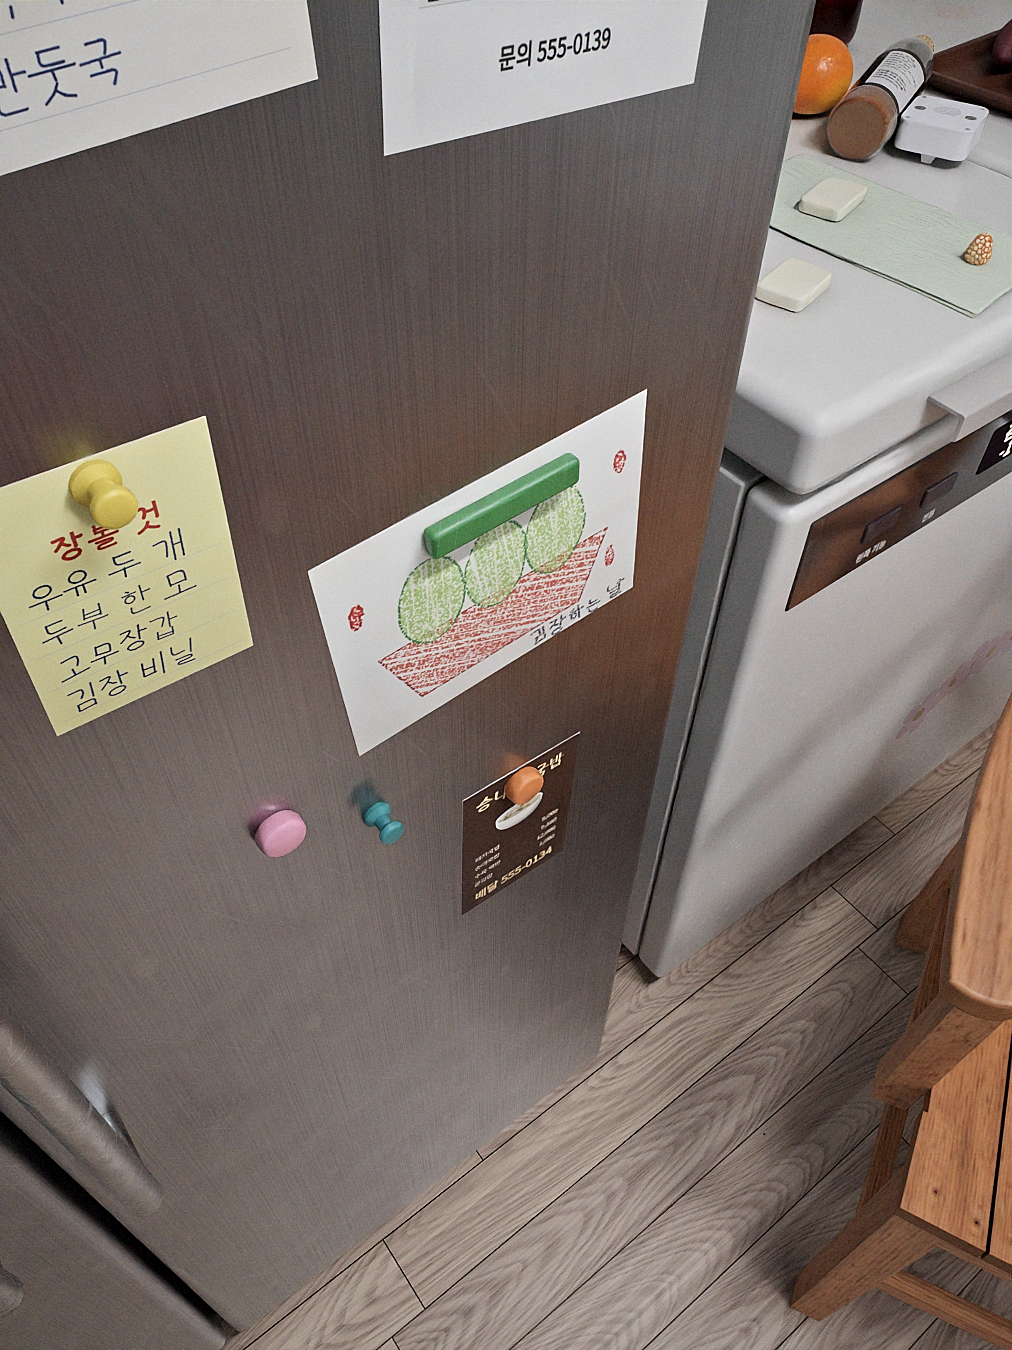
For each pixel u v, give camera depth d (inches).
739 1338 46.16
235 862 22.02
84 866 19.13
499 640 22.93
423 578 19.96
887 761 55.98
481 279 16.27
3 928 18.83
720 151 17.75
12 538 14.05
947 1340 46.11
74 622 15.55
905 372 30.16
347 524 17.81
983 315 32.11
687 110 16.72
